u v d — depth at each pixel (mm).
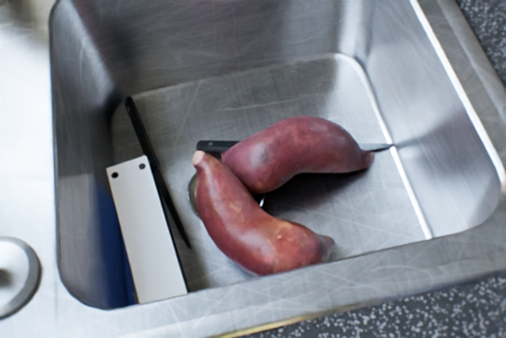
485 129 508
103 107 755
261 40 768
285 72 798
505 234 455
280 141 646
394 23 653
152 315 445
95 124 699
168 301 450
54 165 528
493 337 418
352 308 437
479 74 539
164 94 796
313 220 678
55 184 517
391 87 697
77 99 650
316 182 704
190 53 762
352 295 439
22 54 602
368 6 717
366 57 765
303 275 452
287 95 777
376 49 724
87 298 510
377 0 691
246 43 767
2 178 523
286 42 779
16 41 613
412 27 608
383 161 711
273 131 655
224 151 729
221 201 614
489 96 525
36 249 483
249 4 720
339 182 701
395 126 707
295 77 792
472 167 533
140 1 687
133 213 620
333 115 753
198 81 800
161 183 710
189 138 754
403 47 640
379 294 437
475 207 539
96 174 649
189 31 735
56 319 450
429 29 575
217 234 619
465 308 430
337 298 438
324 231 669
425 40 583
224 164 636
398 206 678
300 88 781
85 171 610
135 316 446
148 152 729
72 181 560
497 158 492
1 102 571
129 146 755
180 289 571
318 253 602
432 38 570
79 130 627
